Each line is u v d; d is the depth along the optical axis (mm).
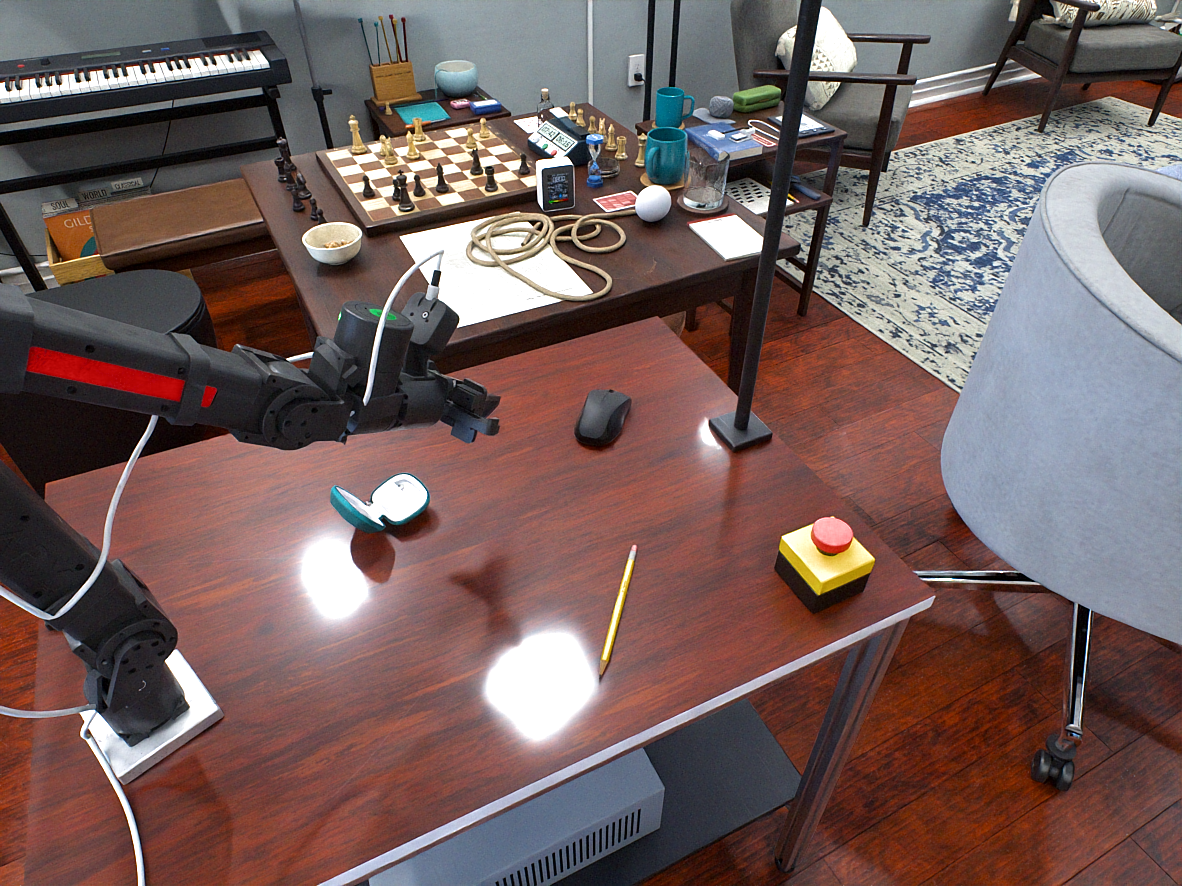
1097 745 1504
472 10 2823
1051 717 1546
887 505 1970
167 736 696
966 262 2861
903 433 2173
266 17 2546
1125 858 1355
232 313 2640
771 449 996
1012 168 3470
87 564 577
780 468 970
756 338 911
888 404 2267
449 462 981
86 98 2147
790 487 945
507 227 1478
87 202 2536
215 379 576
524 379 1107
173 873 629
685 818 1179
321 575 849
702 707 740
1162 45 3546
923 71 4008
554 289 1311
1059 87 3643
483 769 689
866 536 887
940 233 3027
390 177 1600
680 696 740
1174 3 4607
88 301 1877
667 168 1568
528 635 791
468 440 787
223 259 2183
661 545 878
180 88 2232
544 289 1295
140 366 533
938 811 1412
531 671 760
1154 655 1649
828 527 792
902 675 1614
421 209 1491
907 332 2530
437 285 733
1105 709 1559
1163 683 1601
